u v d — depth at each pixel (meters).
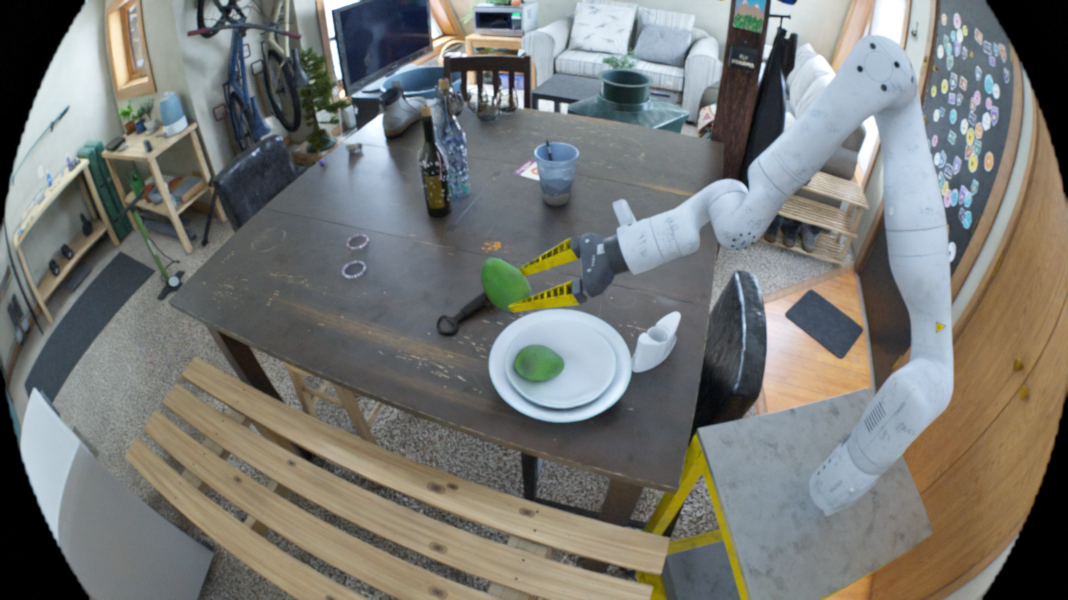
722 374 0.991
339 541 0.950
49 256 2.372
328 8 3.216
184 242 2.668
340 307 1.080
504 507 1.032
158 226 2.913
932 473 1.170
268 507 0.992
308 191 1.464
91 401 1.816
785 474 0.728
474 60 2.066
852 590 1.263
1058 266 0.588
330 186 1.478
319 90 2.906
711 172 1.515
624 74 2.623
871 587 1.249
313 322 1.046
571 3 4.324
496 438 0.844
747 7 1.300
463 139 1.269
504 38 4.166
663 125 2.540
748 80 1.488
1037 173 0.704
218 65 2.783
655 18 3.902
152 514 1.081
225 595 1.270
